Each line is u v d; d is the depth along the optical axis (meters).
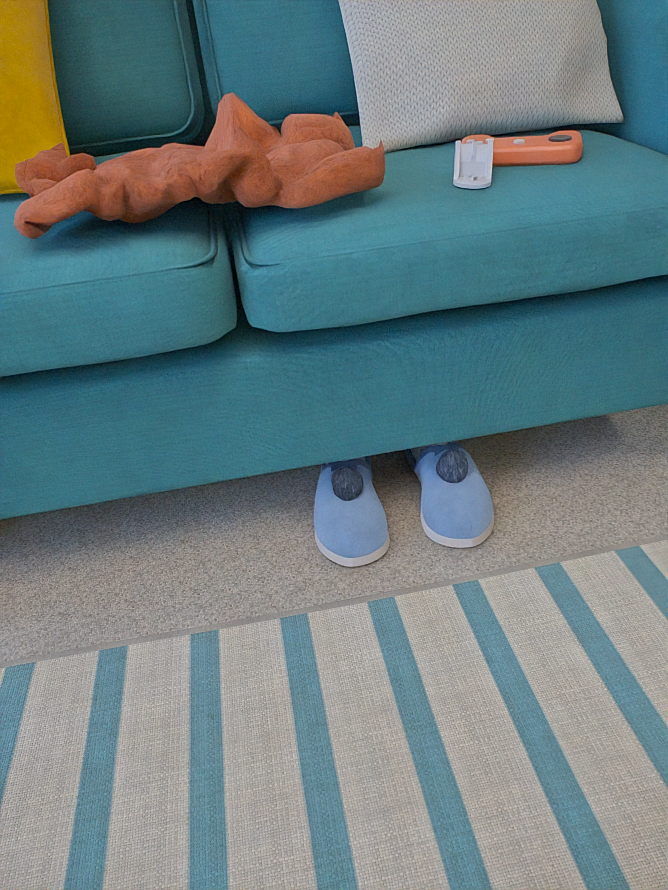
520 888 0.563
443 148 0.942
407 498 1.006
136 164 0.761
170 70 1.077
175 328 0.696
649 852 0.577
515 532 0.924
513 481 1.017
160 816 0.640
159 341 0.701
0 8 0.868
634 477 1.000
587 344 0.840
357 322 0.759
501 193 0.749
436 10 0.891
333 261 0.690
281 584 0.882
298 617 0.830
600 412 0.904
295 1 1.048
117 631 0.840
